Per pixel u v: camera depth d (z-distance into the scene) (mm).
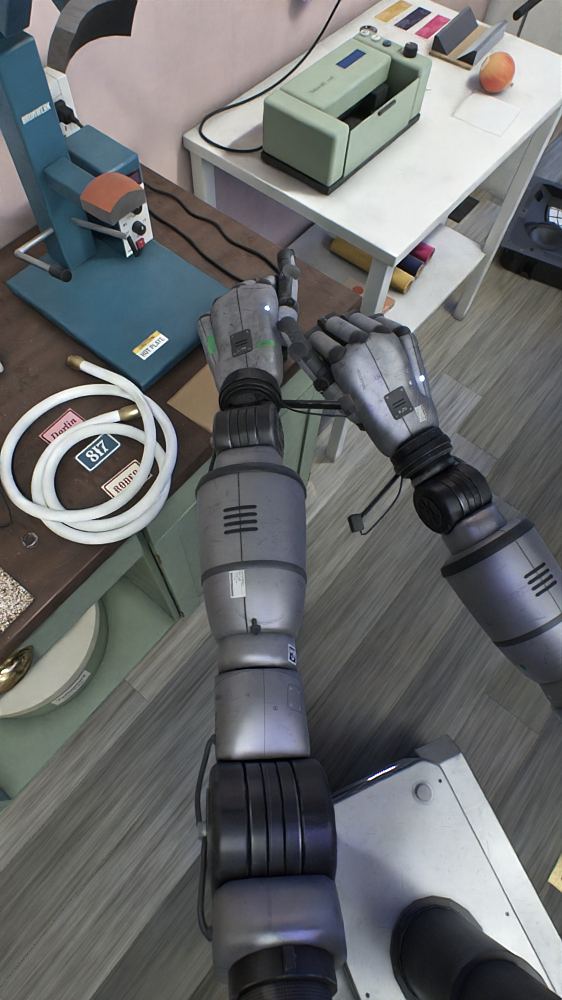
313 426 1455
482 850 1246
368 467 1973
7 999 1338
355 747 1588
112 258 1077
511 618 750
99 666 1563
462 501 794
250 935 432
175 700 1634
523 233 2307
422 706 1638
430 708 1636
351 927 1182
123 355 979
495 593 754
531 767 1573
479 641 1721
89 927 1400
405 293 1895
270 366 826
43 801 1517
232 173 1297
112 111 1139
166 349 986
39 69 793
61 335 1031
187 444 937
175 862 1462
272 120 1183
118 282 1051
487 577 755
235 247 1134
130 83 1132
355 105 1259
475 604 785
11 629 802
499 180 2529
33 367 999
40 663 1394
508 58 1343
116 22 651
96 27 643
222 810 498
